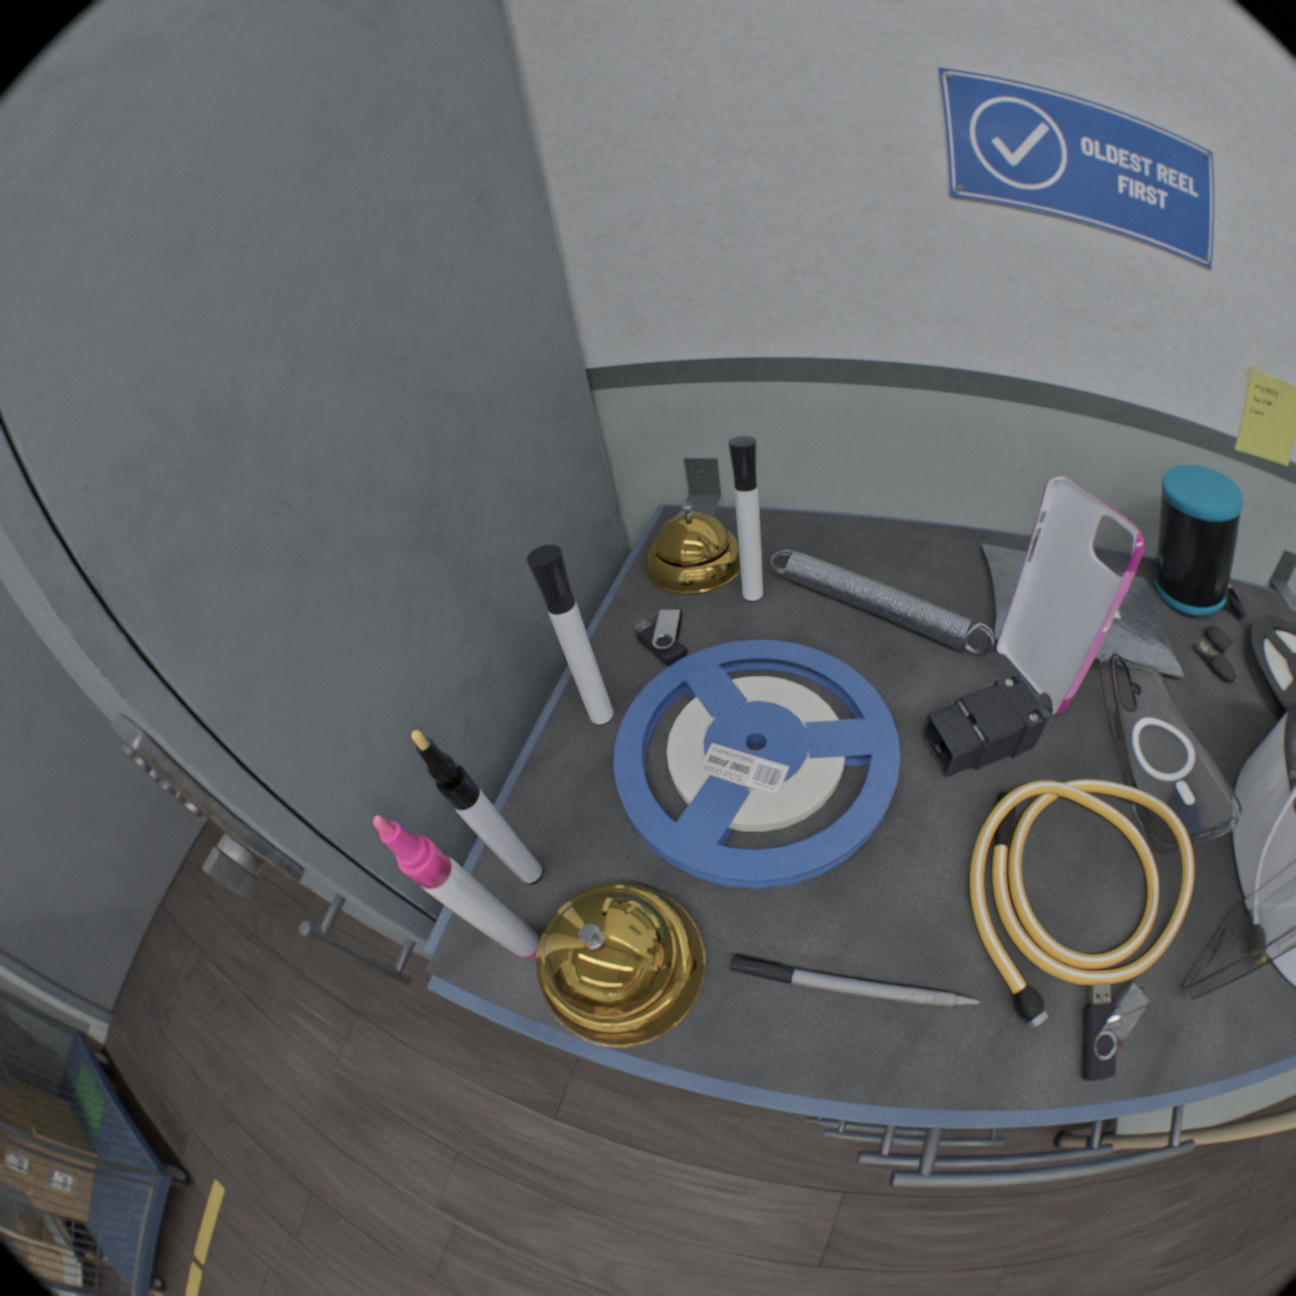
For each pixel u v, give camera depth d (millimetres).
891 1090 183
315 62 108
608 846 301
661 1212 695
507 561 405
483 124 245
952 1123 175
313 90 120
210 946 1170
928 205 282
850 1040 205
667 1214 690
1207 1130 246
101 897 1021
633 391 493
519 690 444
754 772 306
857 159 272
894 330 374
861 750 304
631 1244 644
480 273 303
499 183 287
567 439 463
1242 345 216
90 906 967
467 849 389
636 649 411
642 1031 213
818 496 521
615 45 230
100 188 56
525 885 290
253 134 109
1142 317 262
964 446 427
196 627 174
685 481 556
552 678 496
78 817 978
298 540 223
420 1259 588
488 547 379
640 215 357
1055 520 263
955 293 329
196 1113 759
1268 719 244
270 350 179
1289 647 262
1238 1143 330
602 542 563
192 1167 620
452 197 252
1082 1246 379
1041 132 189
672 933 237
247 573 197
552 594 282
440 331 285
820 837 272
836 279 358
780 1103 204
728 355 440
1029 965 206
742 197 325
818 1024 214
